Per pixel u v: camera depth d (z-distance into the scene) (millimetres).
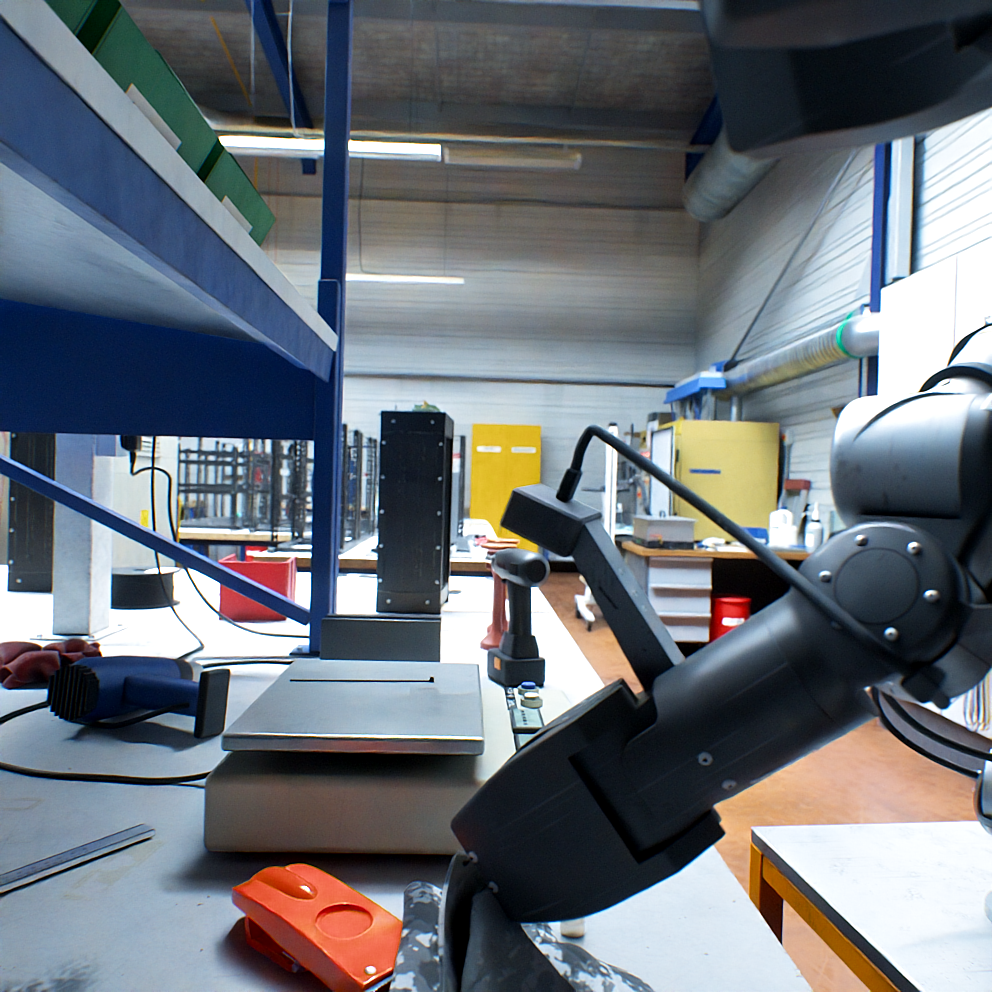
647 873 383
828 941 705
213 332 1363
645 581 5537
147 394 1415
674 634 5543
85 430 1413
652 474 418
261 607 1751
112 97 515
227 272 794
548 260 11165
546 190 11152
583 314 11196
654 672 425
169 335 1415
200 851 664
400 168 11088
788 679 356
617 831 388
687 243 11220
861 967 656
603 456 11221
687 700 380
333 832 644
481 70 9912
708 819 383
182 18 9123
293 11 8691
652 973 514
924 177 5627
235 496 4639
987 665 358
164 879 617
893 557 341
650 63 9679
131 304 1207
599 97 10442
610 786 391
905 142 5564
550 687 1239
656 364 11228
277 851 646
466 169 11128
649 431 9096
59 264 984
